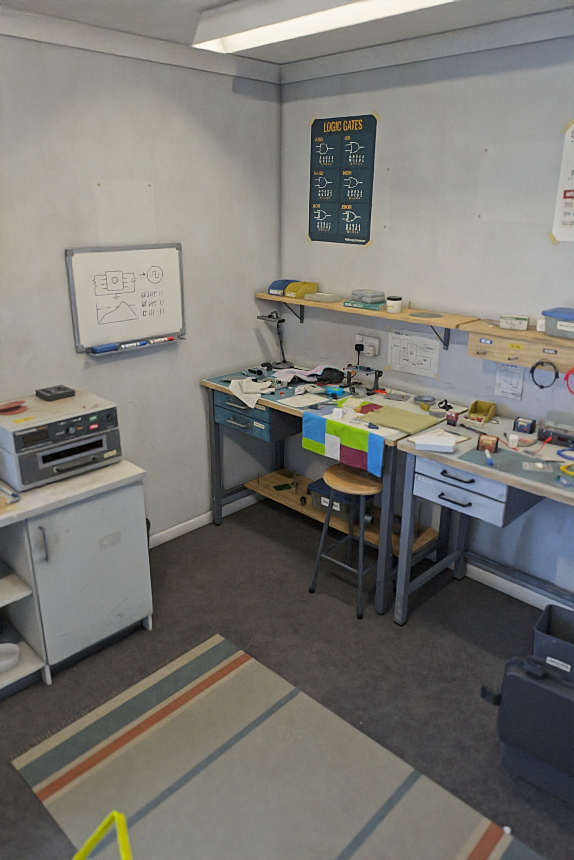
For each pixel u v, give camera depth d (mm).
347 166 3120
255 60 3057
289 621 2836
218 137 3102
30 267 2606
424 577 2873
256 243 3443
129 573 2585
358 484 2751
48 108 2503
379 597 2850
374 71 2891
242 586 3091
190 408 3397
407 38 2658
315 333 3542
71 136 2594
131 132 2775
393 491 2676
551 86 2381
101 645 2659
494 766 2115
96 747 2175
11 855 1820
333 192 3219
